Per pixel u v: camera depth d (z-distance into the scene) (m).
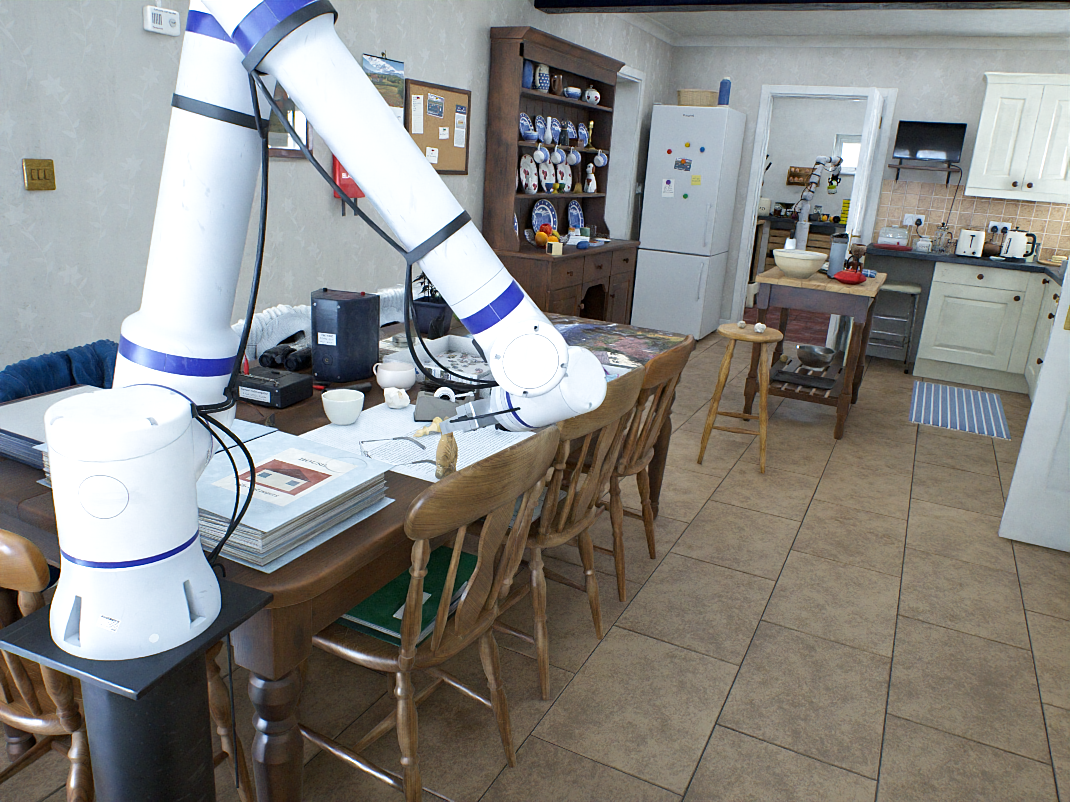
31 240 2.216
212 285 1.047
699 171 6.168
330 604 1.330
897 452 4.223
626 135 6.293
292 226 3.121
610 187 6.453
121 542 0.904
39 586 1.101
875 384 5.615
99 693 0.967
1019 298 5.433
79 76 2.248
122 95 2.377
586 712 2.065
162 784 1.018
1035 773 1.939
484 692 2.116
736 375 5.615
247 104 0.990
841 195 9.401
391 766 1.837
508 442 1.780
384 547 1.324
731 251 6.857
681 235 6.350
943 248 6.106
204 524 1.223
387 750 1.886
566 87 4.777
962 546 3.162
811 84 6.265
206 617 0.992
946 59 5.811
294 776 1.314
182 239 1.014
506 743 1.834
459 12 3.847
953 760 1.969
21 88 2.112
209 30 0.950
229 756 1.613
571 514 2.168
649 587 2.702
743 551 3.003
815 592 2.738
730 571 2.846
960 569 2.969
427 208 0.930
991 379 5.717
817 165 9.443
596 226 5.496
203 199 1.003
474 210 4.321
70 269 2.336
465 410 1.264
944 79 5.847
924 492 3.696
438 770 1.835
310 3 0.846
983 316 5.591
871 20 5.389
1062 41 5.448
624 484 3.559
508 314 0.983
